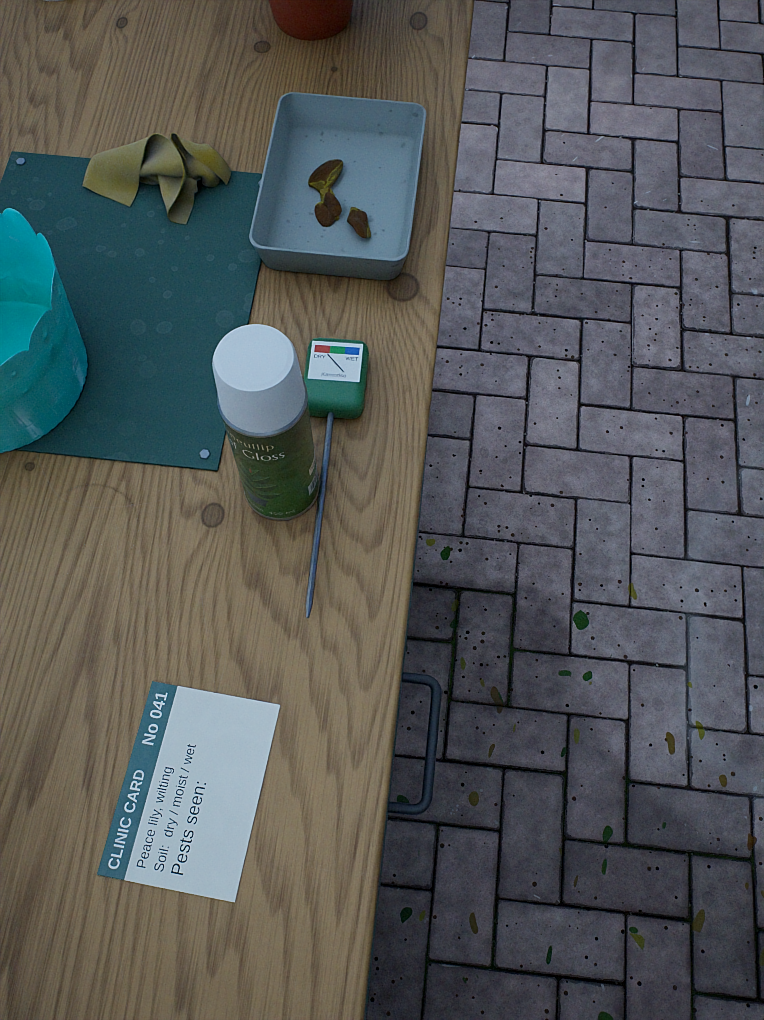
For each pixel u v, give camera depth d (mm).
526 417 1934
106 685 769
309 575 791
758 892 1568
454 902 1559
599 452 1902
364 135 1001
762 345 2004
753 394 1954
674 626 1752
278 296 924
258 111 1022
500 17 2397
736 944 1536
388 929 1542
